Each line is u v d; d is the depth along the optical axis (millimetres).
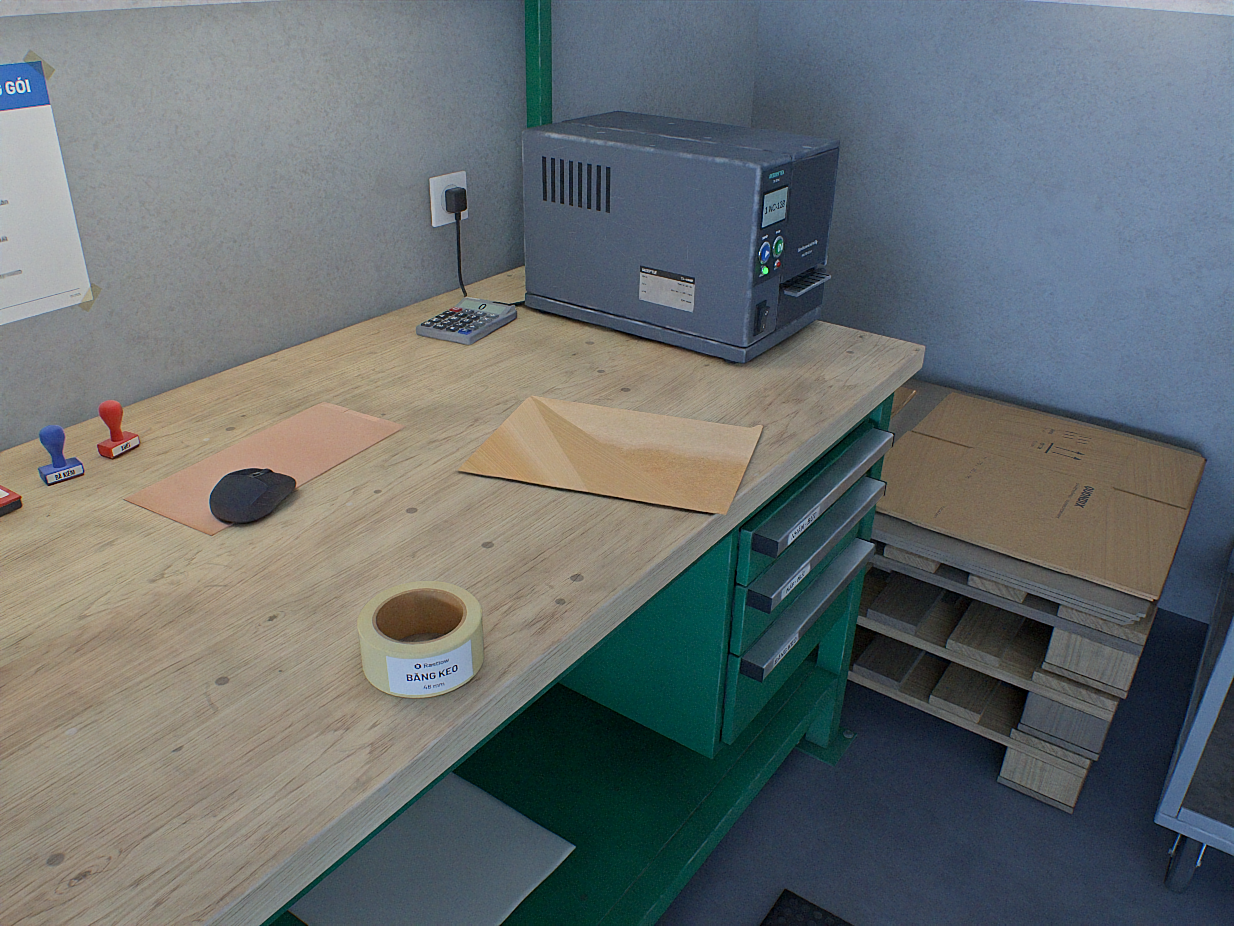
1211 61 1940
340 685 850
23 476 1162
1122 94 2056
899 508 1901
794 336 1636
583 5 1903
